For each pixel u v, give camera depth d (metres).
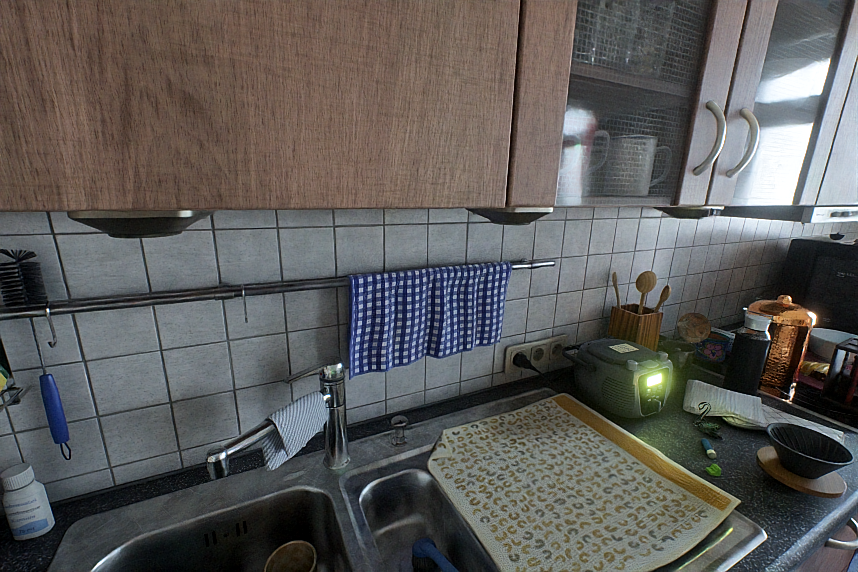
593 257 1.061
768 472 0.692
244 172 0.338
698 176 0.641
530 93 0.451
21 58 0.261
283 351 0.729
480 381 0.983
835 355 0.932
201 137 0.317
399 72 0.377
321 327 0.753
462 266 0.819
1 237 0.515
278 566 0.633
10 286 0.503
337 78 0.353
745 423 0.844
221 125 0.321
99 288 0.577
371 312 0.740
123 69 0.285
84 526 0.580
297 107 0.344
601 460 0.747
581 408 0.909
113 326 0.597
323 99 0.352
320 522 0.677
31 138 0.272
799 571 0.662
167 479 0.676
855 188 0.946
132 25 0.281
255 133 0.334
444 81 0.400
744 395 0.945
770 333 1.014
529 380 1.053
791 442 0.721
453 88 0.406
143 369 0.630
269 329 0.707
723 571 0.531
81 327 0.578
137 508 0.613
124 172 0.300
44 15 0.260
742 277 1.477
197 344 0.659
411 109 0.391
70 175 0.286
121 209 0.306
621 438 0.803
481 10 0.399
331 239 0.718
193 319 0.645
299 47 0.333
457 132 0.421
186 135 0.312
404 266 0.801
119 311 0.595
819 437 0.702
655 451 0.762
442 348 0.822
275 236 0.671
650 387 0.868
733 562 0.544
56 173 0.283
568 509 0.631
